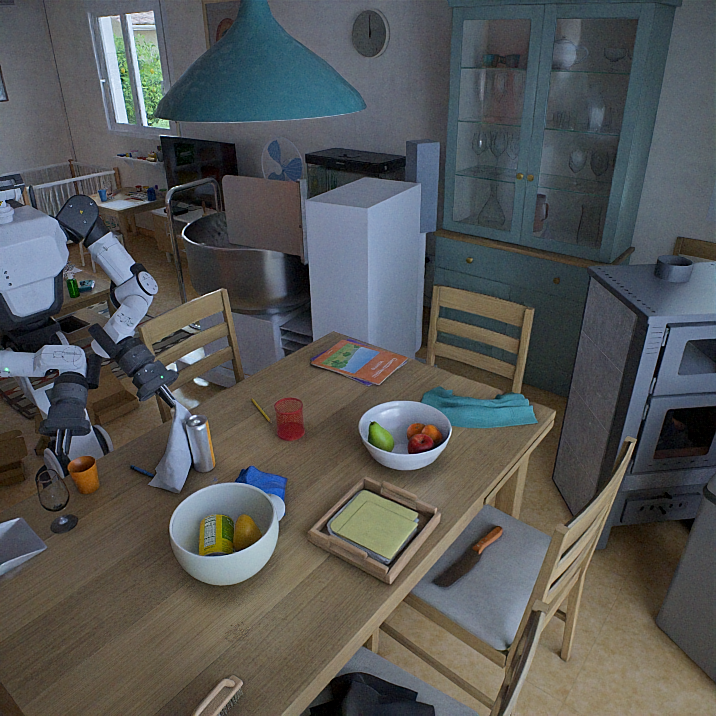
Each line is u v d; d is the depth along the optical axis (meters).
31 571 1.274
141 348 1.539
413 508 1.423
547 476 2.657
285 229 2.623
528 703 1.735
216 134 4.764
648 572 2.159
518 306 2.147
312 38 3.803
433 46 3.304
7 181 1.492
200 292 3.020
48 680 1.047
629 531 2.346
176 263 3.223
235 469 1.583
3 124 5.787
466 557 1.654
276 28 1.055
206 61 1.029
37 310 1.624
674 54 2.583
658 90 2.637
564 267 2.903
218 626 1.153
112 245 1.727
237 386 1.960
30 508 1.452
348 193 2.611
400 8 3.336
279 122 4.277
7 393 3.327
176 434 1.511
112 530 1.386
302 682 1.048
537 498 2.531
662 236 2.929
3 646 1.107
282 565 1.290
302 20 3.796
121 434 2.988
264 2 1.048
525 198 2.944
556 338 3.085
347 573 1.269
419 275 3.099
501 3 2.634
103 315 4.278
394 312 2.847
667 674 1.797
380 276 2.624
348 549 1.272
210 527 1.256
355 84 3.736
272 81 0.990
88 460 1.515
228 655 1.097
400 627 1.983
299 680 1.051
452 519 1.407
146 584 1.245
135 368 1.528
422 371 2.029
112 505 1.462
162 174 5.458
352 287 2.587
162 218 4.990
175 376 1.571
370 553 1.290
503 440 1.678
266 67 0.998
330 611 1.183
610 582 2.126
